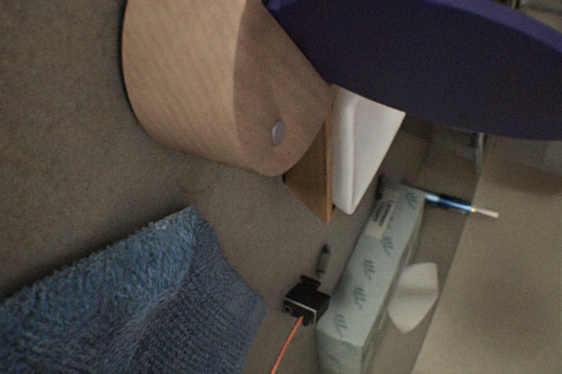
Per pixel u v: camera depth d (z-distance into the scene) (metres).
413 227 0.603
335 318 0.534
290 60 0.186
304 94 0.206
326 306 0.413
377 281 0.556
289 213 0.367
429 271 0.624
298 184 0.324
